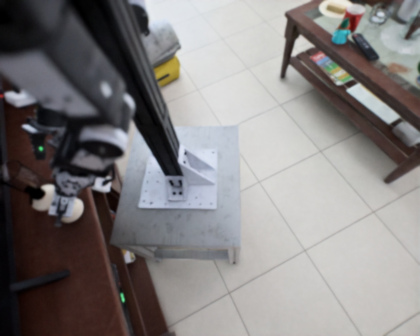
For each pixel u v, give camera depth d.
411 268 1.046
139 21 0.452
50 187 0.602
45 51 0.192
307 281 1.058
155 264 1.148
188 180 0.764
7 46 0.183
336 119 1.445
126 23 0.340
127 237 0.743
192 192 0.784
